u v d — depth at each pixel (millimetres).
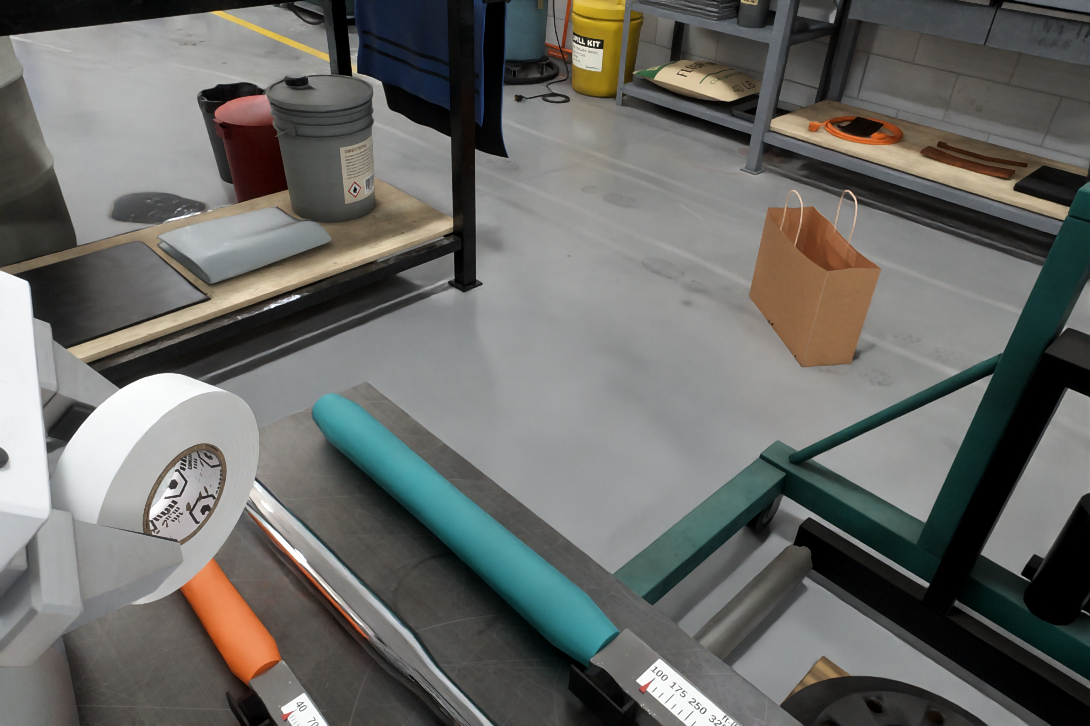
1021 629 1418
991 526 1334
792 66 3952
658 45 4463
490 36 2327
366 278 2299
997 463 1284
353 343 2320
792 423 2100
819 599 1637
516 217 3058
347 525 621
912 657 1535
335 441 665
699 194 3308
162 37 4922
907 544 1521
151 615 549
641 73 4099
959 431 2102
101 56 4537
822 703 1252
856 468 1967
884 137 3302
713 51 4232
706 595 1632
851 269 2153
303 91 2374
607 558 1701
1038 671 1384
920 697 1286
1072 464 2013
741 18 3593
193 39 4919
